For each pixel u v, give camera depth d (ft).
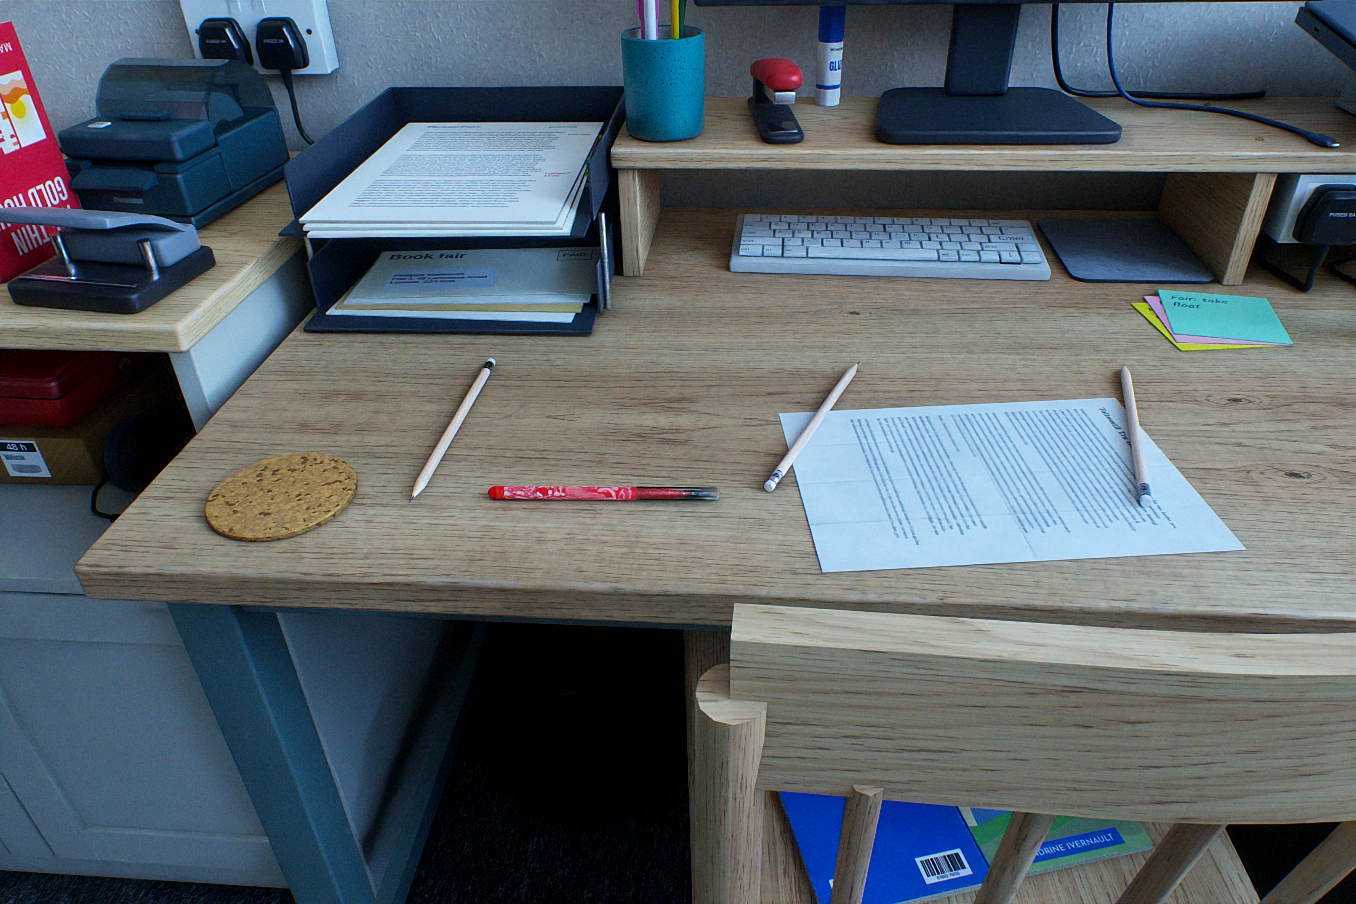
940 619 1.053
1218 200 2.896
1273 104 3.045
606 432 2.236
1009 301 2.798
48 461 3.245
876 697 1.056
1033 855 1.254
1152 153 2.649
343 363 2.546
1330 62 3.190
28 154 2.583
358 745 3.500
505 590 1.808
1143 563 1.815
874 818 1.182
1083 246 3.107
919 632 1.037
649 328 2.690
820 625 1.049
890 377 2.432
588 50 3.349
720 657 2.908
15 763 3.428
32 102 2.584
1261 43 3.174
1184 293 2.795
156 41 3.445
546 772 3.957
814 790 1.157
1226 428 2.205
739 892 1.332
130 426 3.148
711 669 1.115
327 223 2.525
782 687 1.064
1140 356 2.502
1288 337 2.552
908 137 2.718
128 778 3.465
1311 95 3.251
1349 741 1.036
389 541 1.910
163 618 2.948
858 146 2.736
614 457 2.148
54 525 3.112
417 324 2.684
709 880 1.322
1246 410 2.269
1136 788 1.091
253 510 1.977
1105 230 3.222
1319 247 2.716
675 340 2.625
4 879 3.968
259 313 2.721
